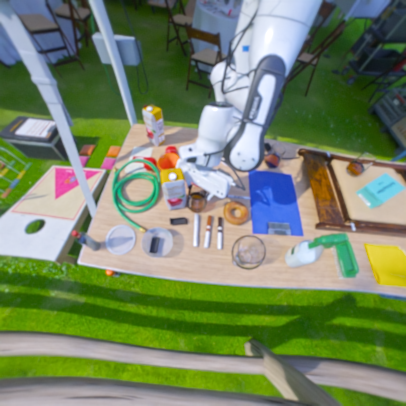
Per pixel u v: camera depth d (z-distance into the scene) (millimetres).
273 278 630
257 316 1220
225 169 840
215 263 644
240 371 800
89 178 1527
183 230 693
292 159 908
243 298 1278
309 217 756
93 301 1186
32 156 1693
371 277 648
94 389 448
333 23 4652
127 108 1122
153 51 3080
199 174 598
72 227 1213
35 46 2538
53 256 1067
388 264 670
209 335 1147
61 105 569
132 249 645
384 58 2694
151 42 3280
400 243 728
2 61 2392
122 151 854
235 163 419
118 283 1262
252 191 791
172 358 799
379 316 1244
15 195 1521
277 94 328
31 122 1559
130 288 1254
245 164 414
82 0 2541
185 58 2998
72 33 2817
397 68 2878
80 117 2075
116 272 1217
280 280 628
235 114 443
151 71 2695
